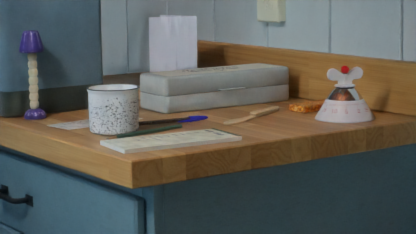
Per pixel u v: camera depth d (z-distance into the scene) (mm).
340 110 1896
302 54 2190
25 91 2020
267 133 1792
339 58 2098
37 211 1914
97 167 1659
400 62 1962
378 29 2031
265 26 2318
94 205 1731
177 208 1644
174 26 2273
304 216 1797
